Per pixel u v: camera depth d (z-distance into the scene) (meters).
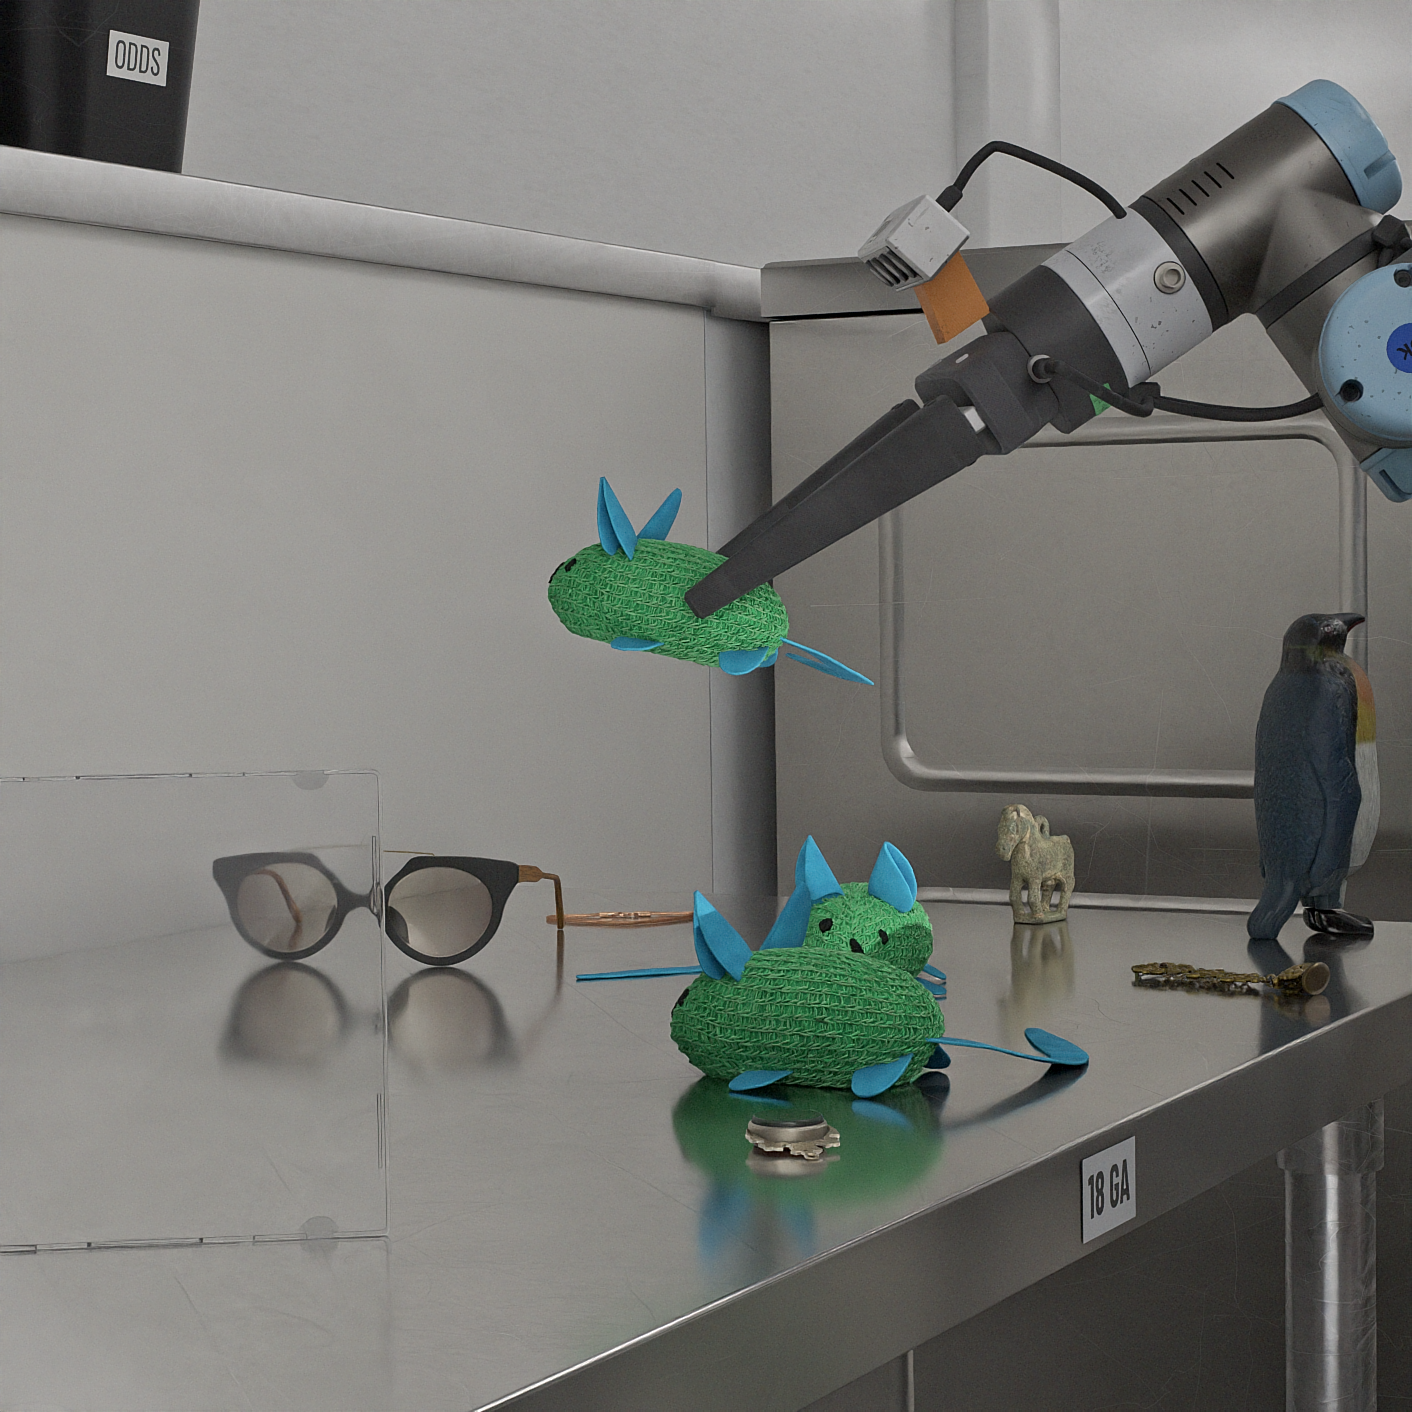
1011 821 1.523
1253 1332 1.893
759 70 2.830
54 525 1.460
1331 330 1.134
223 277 1.571
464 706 1.768
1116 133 3.606
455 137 2.393
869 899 1.279
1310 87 1.267
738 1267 0.799
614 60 2.602
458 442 1.761
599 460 1.897
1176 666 1.896
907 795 1.985
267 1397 0.680
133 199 1.496
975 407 1.216
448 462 1.752
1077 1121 0.998
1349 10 4.385
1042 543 1.933
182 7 1.609
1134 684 1.909
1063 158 3.465
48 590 1.457
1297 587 1.858
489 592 1.790
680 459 1.986
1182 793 1.897
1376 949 1.419
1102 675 1.919
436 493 1.741
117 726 1.501
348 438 1.667
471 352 1.772
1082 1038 1.170
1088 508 1.918
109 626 1.495
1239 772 1.880
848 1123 1.001
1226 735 1.883
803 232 2.910
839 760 2.006
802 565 2.012
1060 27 3.455
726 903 1.652
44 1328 0.745
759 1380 0.783
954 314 1.262
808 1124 0.957
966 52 3.202
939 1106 1.029
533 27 2.490
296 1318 0.752
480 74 2.423
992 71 3.204
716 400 2.027
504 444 1.803
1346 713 1.452
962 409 1.227
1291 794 1.454
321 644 1.647
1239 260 1.251
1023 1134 0.977
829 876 1.288
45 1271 0.806
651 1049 1.159
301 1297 0.773
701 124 2.735
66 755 1.469
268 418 1.605
